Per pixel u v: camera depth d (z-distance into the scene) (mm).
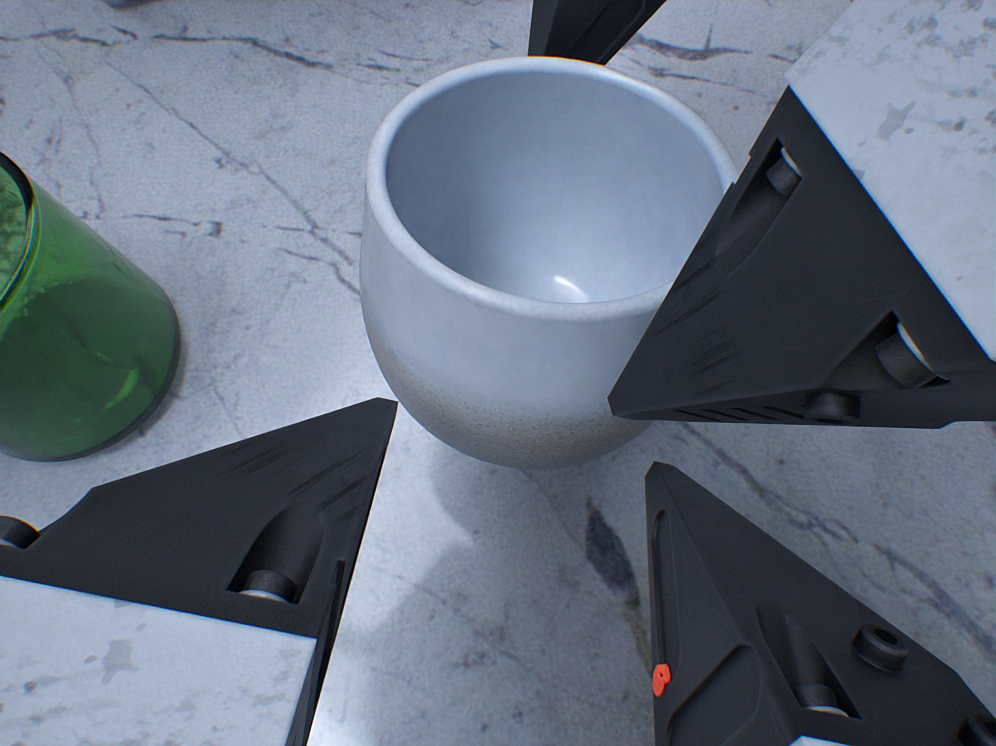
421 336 133
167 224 295
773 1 340
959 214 60
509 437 145
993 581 248
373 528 253
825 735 74
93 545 73
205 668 62
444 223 191
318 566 79
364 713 232
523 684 236
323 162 306
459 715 232
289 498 90
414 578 247
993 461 263
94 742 56
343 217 297
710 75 324
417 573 248
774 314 84
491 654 239
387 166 140
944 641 241
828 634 92
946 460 263
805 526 254
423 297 125
